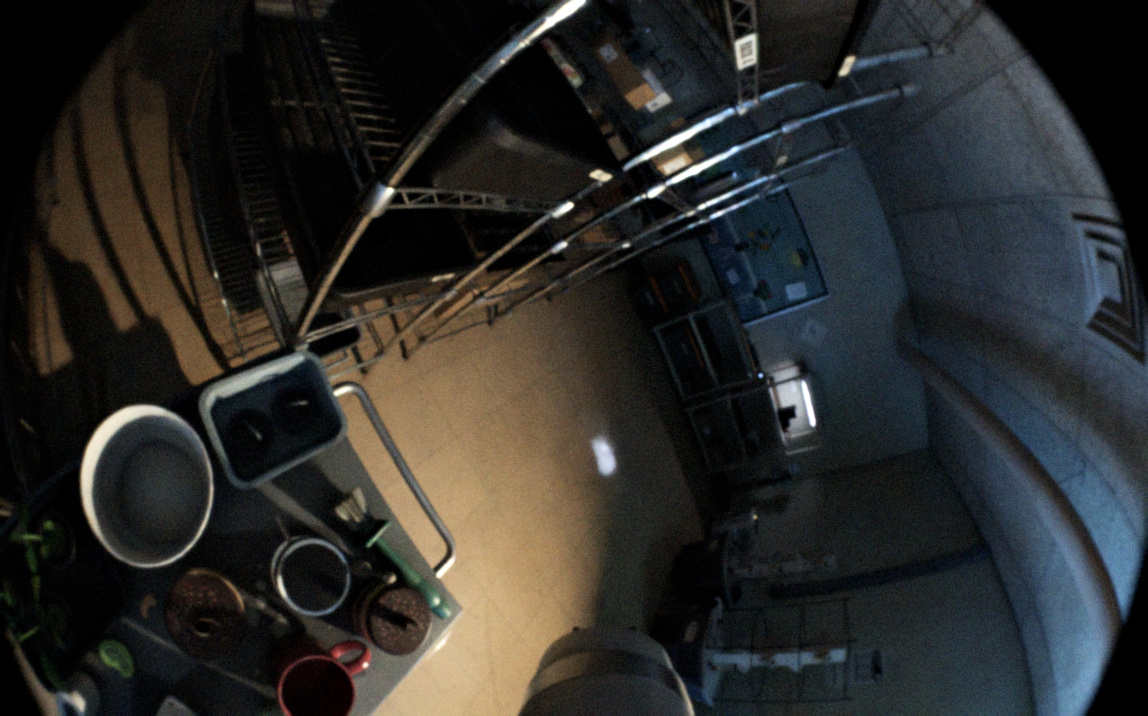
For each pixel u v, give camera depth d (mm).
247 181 540
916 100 919
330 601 289
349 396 1168
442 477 1415
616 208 770
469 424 1594
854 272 2795
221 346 809
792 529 3422
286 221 498
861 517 2932
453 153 304
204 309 764
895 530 2503
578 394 2355
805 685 1880
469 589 1369
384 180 287
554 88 491
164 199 594
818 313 3189
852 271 2802
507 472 1707
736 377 3979
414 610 362
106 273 445
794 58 241
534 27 165
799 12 150
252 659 250
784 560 2444
